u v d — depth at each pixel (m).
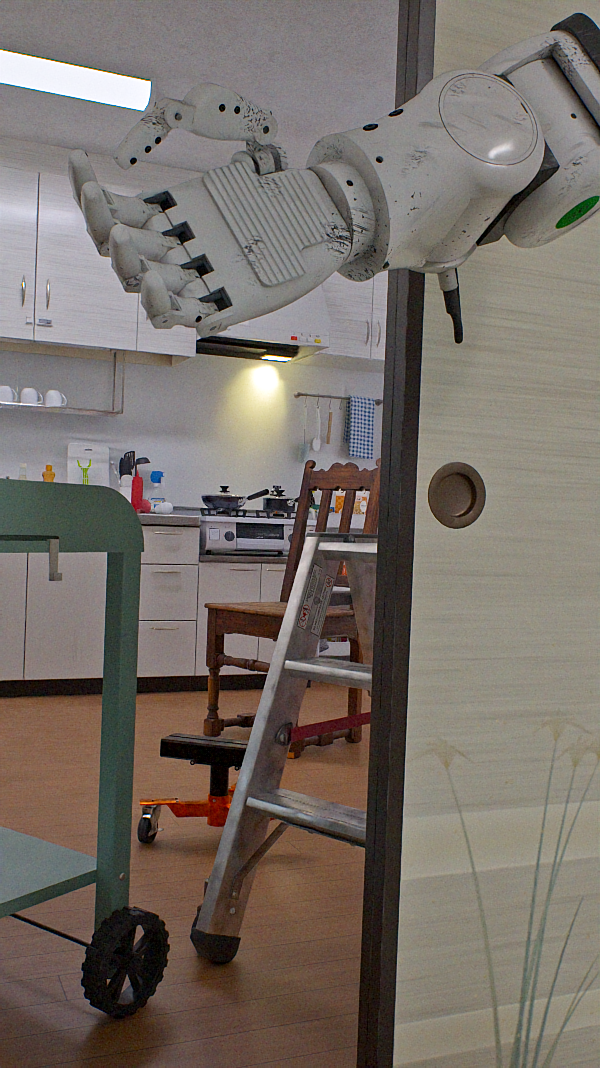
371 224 0.523
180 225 0.497
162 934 1.601
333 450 5.229
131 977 1.570
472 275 0.923
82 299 4.338
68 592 4.193
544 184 0.561
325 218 0.515
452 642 0.928
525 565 0.957
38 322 4.259
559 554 0.971
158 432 4.865
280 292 0.501
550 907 0.981
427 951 0.928
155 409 4.855
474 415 0.929
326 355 4.833
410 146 0.511
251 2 3.043
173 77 3.582
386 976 0.911
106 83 3.528
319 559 1.906
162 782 2.920
